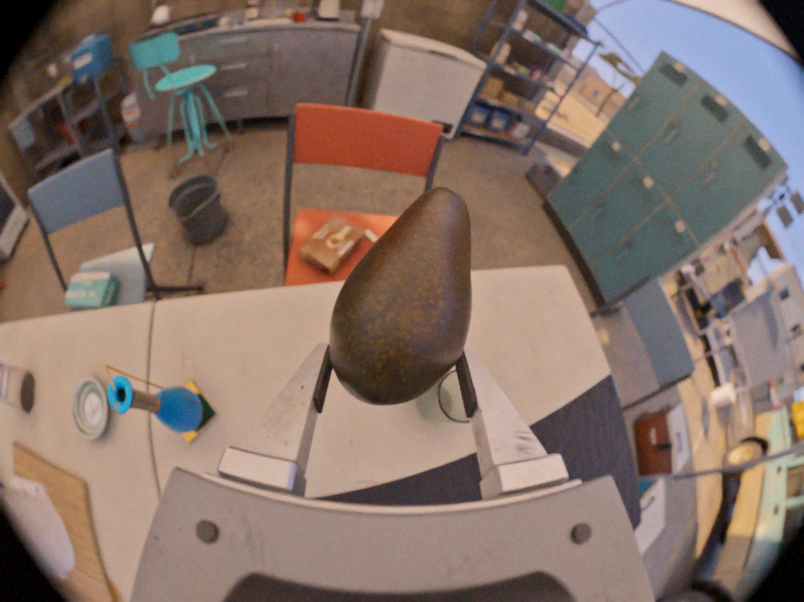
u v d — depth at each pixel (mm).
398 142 649
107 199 372
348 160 664
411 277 95
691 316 2668
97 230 891
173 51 535
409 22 1581
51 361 161
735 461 1239
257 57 1099
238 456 64
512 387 410
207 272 1064
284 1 1066
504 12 1499
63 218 292
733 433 1913
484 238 1698
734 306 2031
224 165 1408
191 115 1075
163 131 1209
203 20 716
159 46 461
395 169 710
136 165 1192
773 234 1735
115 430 189
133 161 1198
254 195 1355
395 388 93
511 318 479
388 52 1373
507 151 2600
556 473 66
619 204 1440
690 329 2439
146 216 1065
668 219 1103
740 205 593
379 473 297
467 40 1814
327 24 1054
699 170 802
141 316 281
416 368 91
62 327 196
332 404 326
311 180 1529
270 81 1300
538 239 1902
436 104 1856
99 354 222
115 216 980
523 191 2215
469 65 1548
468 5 1442
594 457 379
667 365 634
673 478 1153
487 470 78
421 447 328
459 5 1442
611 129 1321
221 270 1093
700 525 918
